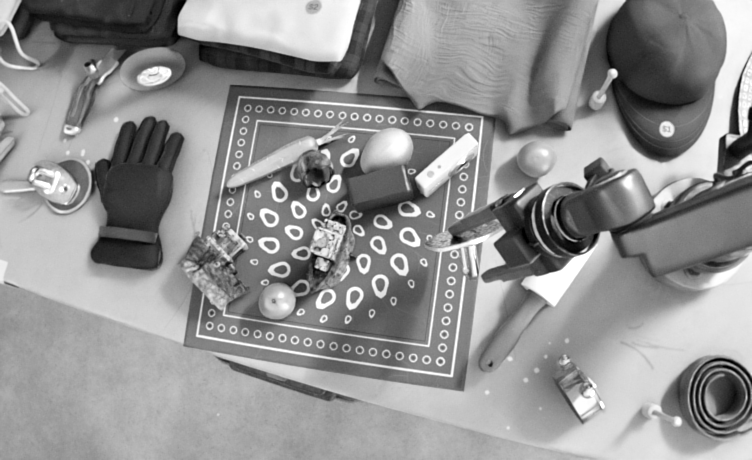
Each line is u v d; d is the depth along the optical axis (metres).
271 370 0.824
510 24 0.840
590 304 0.777
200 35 0.809
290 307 0.799
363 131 0.861
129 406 1.604
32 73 0.967
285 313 0.798
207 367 1.592
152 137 0.883
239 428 1.552
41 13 0.875
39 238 0.910
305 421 1.531
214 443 1.554
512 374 0.777
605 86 0.753
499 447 1.453
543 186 0.812
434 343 0.798
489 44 0.843
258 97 0.894
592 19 0.821
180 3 0.899
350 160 0.857
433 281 0.812
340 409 1.524
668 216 0.434
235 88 0.902
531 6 0.832
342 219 0.800
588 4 0.784
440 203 0.828
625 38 0.766
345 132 0.865
